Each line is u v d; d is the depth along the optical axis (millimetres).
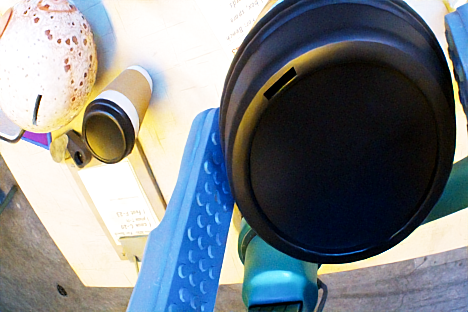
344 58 60
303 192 81
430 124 66
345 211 83
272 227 88
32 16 302
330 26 60
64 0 333
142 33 395
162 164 497
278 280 337
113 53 415
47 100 322
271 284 338
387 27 58
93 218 595
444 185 71
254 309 327
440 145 66
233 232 547
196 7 369
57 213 612
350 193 79
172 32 389
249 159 78
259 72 67
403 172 74
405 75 59
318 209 84
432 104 61
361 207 81
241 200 83
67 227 629
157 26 388
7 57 295
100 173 509
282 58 63
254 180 81
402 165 73
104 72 432
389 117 67
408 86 63
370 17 60
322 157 75
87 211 588
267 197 84
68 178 552
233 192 82
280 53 64
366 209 81
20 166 563
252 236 394
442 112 62
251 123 70
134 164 491
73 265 700
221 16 368
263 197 84
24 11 303
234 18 367
